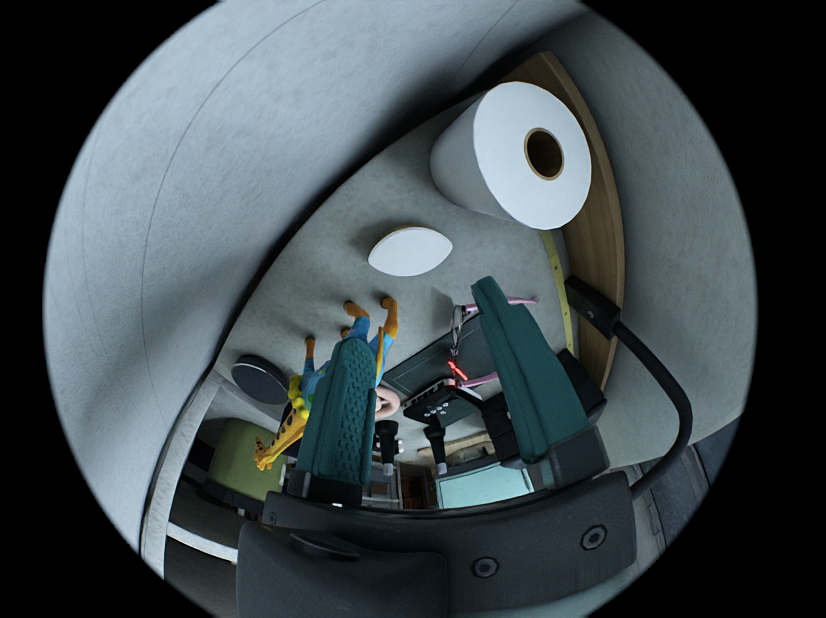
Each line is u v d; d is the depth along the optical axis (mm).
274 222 143
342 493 56
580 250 178
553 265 219
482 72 88
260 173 66
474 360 295
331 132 83
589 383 236
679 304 63
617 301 149
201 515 152
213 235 69
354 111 75
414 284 224
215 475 222
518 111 59
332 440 62
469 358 291
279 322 237
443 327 259
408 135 141
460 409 322
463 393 301
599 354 242
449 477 431
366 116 90
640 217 80
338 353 96
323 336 254
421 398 315
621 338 143
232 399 321
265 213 111
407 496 5629
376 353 136
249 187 68
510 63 72
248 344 254
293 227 219
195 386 256
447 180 131
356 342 107
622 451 234
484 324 64
